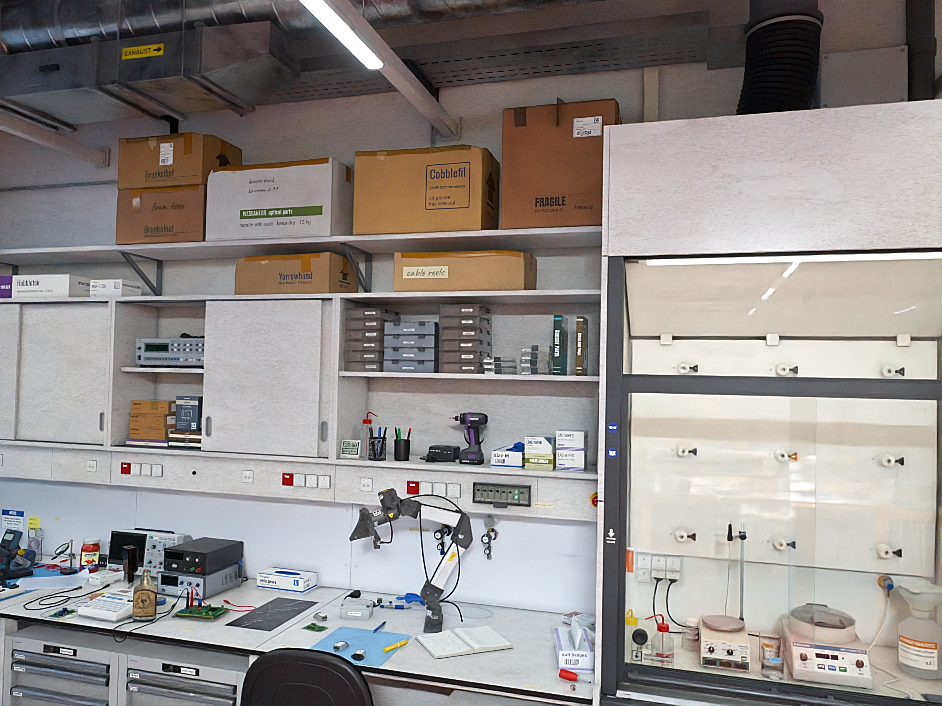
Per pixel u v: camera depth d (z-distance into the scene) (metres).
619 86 3.165
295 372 3.211
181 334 3.652
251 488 3.284
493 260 2.974
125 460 3.486
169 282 3.805
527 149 2.920
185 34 2.863
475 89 3.354
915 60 2.736
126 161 3.495
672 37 2.821
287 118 3.634
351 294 3.133
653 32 2.785
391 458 3.215
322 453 3.184
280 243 3.246
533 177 2.909
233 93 3.031
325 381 3.191
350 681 2.188
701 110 3.063
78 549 3.771
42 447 3.635
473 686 2.343
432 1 2.701
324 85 3.359
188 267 3.774
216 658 2.746
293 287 3.230
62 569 3.541
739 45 2.759
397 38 3.475
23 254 3.710
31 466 3.649
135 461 3.470
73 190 4.006
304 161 3.205
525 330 3.225
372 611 2.985
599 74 3.191
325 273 3.182
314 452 3.172
